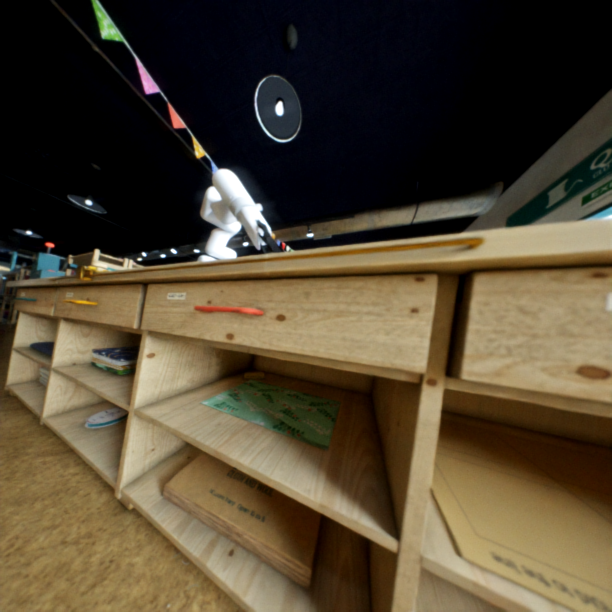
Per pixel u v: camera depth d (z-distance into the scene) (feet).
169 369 1.625
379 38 4.311
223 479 1.429
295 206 10.618
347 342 0.724
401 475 0.733
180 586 1.049
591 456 1.277
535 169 6.828
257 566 1.012
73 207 12.764
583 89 4.862
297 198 9.940
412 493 0.644
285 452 1.064
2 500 1.420
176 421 1.282
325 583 0.967
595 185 4.844
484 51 4.370
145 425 1.497
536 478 1.017
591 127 5.143
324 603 0.897
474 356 0.563
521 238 0.478
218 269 0.938
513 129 5.900
